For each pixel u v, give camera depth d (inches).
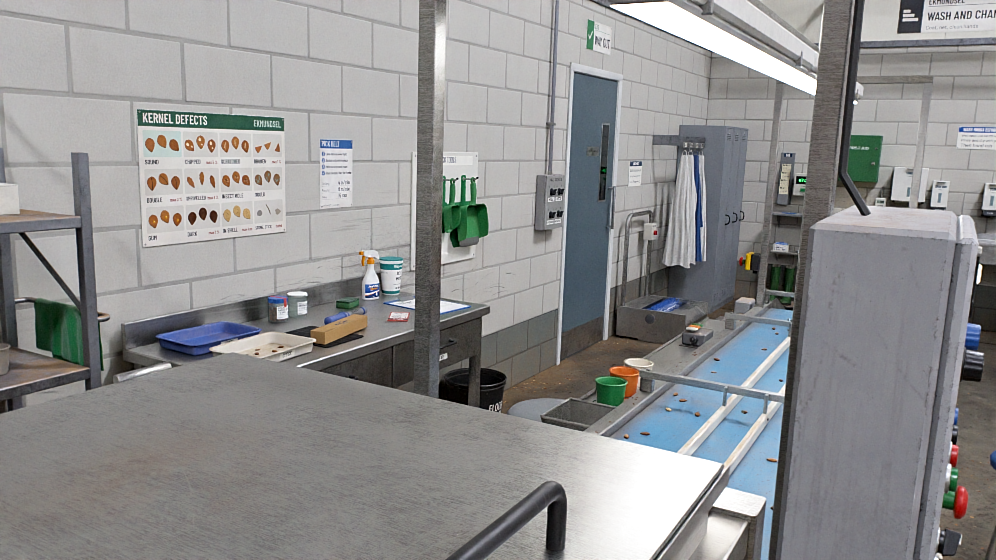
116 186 100.56
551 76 201.54
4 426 25.22
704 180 290.52
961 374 30.83
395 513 20.25
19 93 88.99
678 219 274.75
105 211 99.64
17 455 23.04
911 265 28.44
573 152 218.47
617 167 247.97
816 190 35.40
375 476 22.42
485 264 183.60
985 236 283.04
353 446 24.54
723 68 321.47
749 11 55.49
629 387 89.56
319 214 133.40
